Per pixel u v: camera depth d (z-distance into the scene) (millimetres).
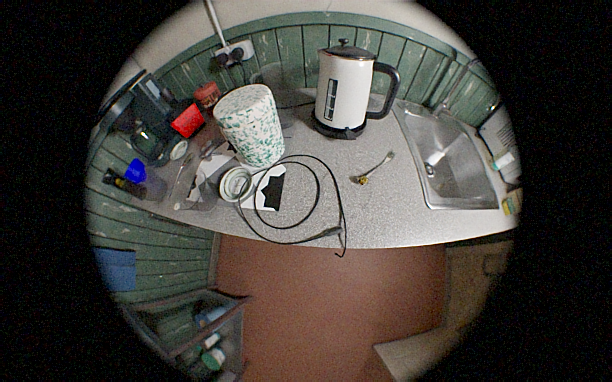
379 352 545
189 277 713
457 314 561
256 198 305
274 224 281
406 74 336
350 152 339
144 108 270
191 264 760
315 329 795
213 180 337
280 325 824
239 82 464
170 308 465
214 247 1048
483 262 697
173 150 397
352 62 182
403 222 257
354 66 188
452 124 382
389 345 595
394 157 325
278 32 276
